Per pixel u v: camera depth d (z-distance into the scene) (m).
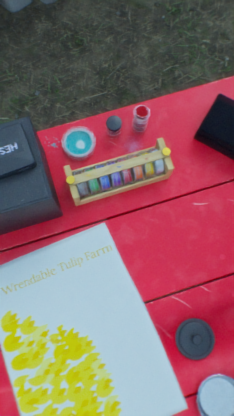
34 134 0.606
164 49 1.658
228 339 0.667
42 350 0.661
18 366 0.654
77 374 0.653
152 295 0.685
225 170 0.744
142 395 0.645
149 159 0.679
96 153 0.752
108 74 1.627
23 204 0.578
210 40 1.669
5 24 1.688
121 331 0.670
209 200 0.729
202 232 0.714
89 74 1.627
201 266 0.698
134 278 0.693
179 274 0.695
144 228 0.715
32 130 0.607
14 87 1.611
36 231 0.714
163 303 0.682
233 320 0.675
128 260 0.701
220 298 0.684
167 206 0.726
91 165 0.718
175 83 1.618
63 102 1.595
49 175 0.669
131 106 0.777
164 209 0.724
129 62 1.642
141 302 0.682
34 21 1.692
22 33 1.676
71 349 0.662
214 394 0.643
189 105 0.778
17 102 1.594
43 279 0.692
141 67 1.636
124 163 0.677
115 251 0.704
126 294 0.685
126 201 0.728
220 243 0.709
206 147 0.755
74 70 1.632
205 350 0.657
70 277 0.692
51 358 0.659
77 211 0.723
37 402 0.642
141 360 0.658
